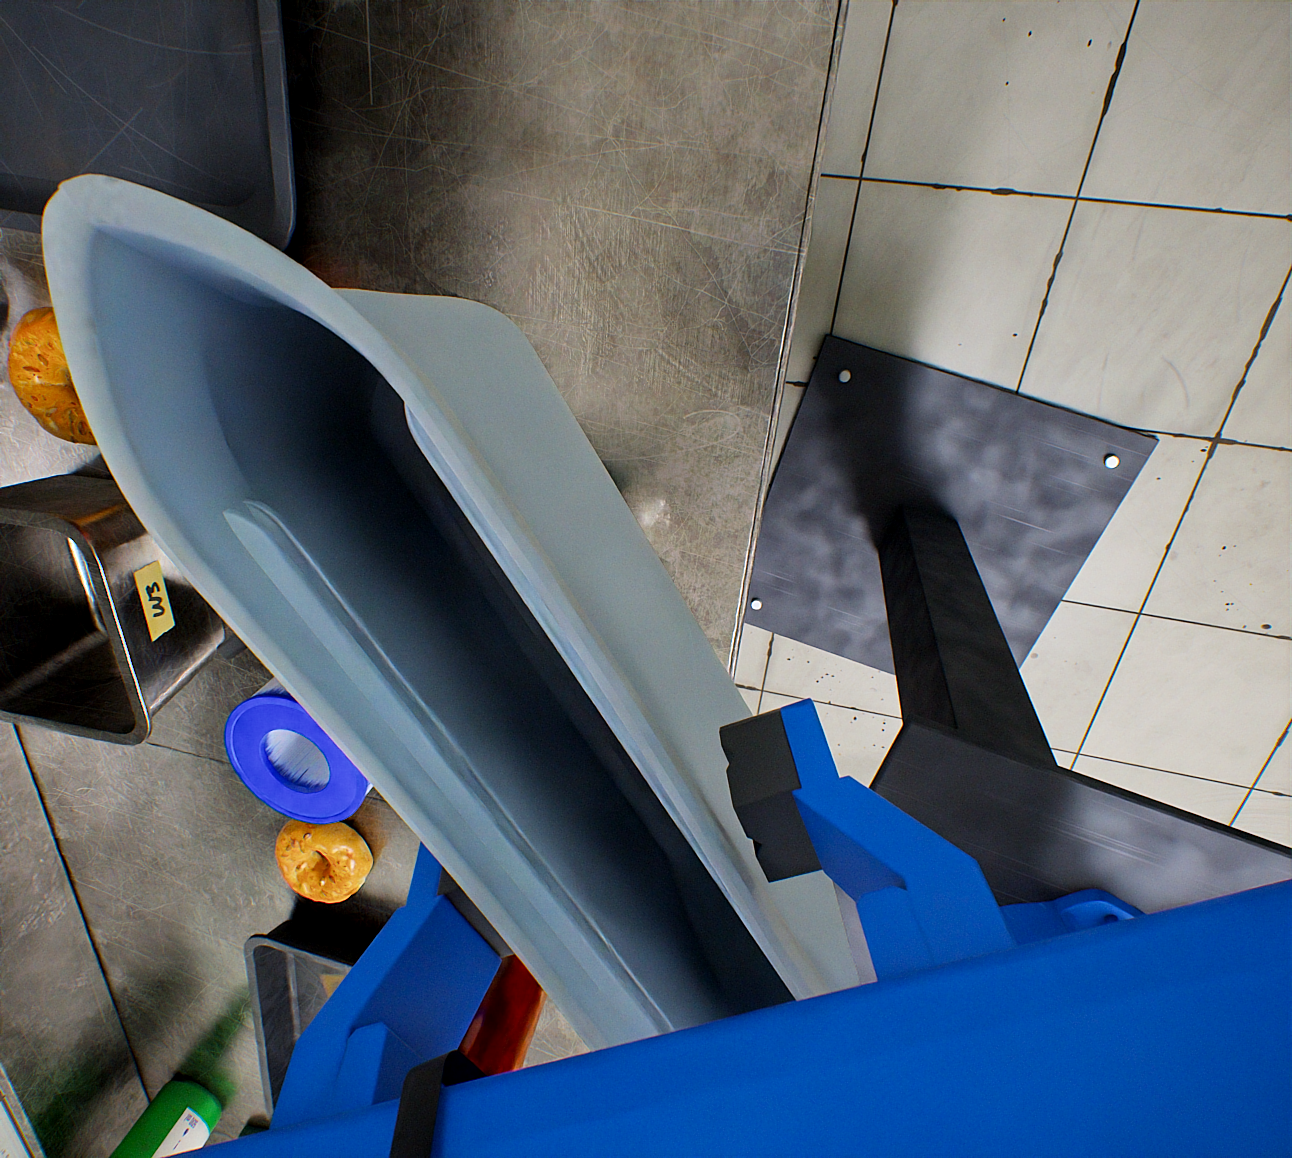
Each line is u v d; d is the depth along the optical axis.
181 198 0.446
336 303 0.071
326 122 0.413
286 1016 0.789
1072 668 1.371
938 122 1.071
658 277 0.409
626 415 0.446
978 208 1.104
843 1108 0.062
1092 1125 0.055
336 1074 0.090
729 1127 0.064
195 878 0.741
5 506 0.454
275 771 0.536
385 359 0.073
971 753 0.499
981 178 1.088
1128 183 1.053
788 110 0.364
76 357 0.070
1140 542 1.252
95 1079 0.871
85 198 0.065
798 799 0.098
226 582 0.080
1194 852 0.494
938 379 1.202
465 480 0.078
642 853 0.210
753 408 0.428
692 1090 0.067
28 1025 0.769
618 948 0.127
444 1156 0.070
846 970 0.162
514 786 0.123
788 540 1.372
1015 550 1.290
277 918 0.739
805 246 0.386
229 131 0.423
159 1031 0.887
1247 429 1.148
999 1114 0.058
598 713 0.232
